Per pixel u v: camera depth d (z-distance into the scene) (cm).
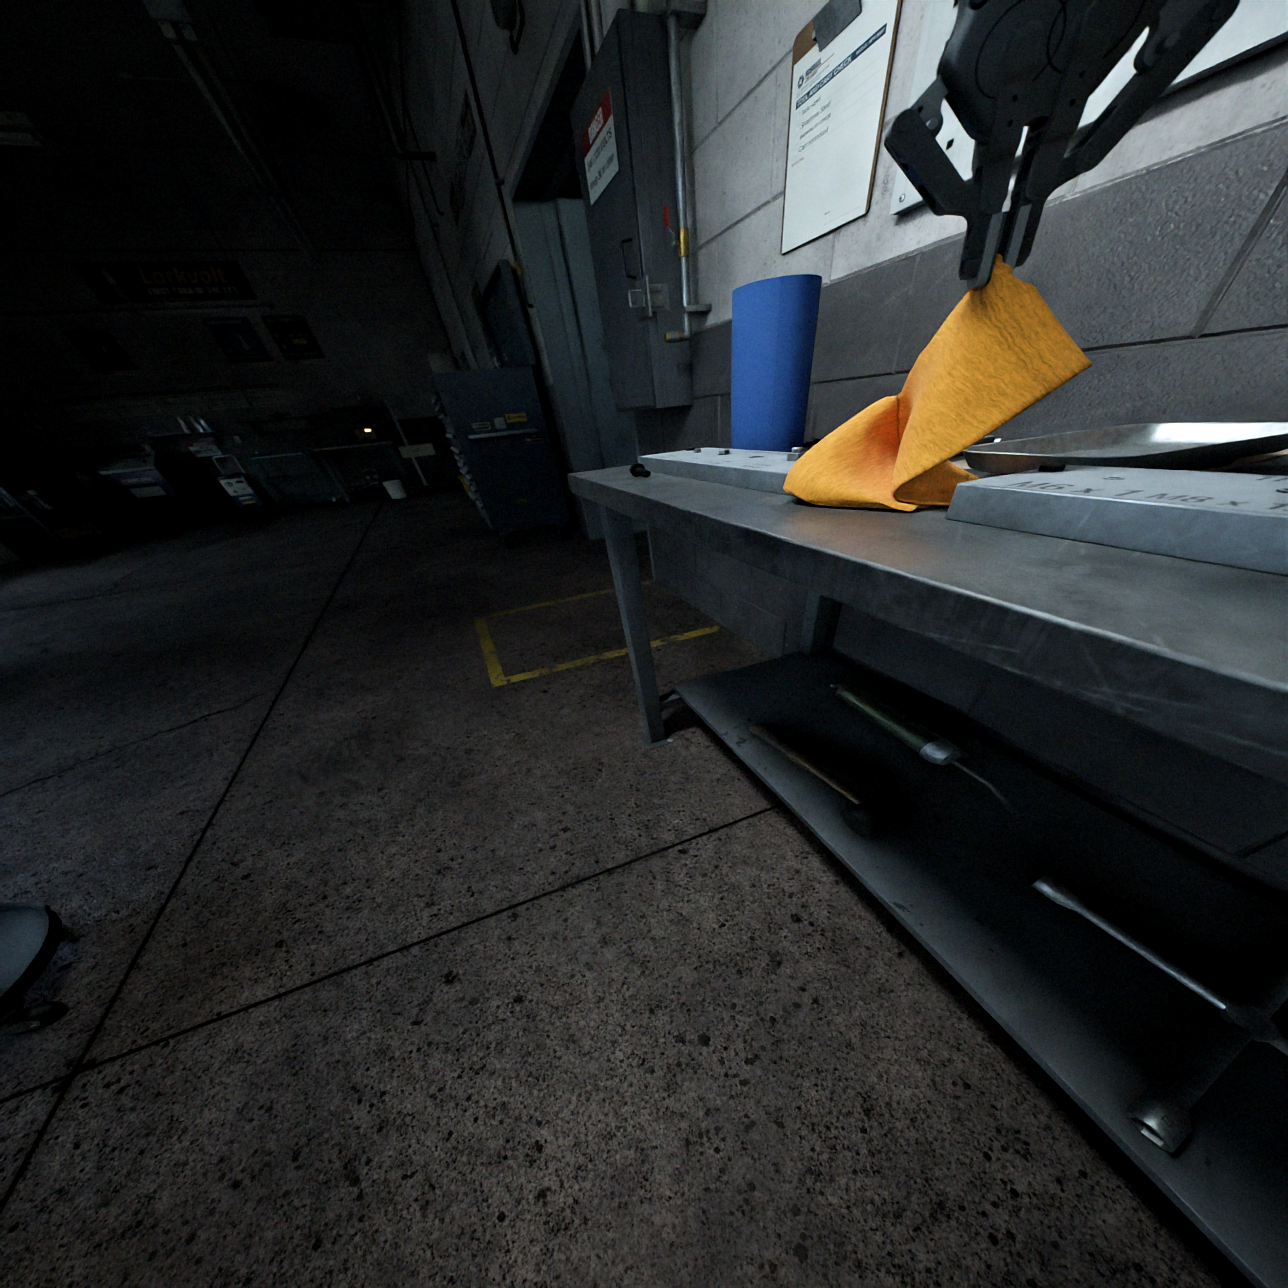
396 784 118.3
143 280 488.5
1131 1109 42.6
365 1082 64.3
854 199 73.6
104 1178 58.0
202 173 460.0
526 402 271.3
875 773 84.4
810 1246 48.6
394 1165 56.7
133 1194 56.5
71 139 421.8
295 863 98.9
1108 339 54.6
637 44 91.3
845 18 64.6
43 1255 52.8
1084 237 53.0
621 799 106.8
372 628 215.6
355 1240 51.7
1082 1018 50.1
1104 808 76.8
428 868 94.7
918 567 23.2
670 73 89.1
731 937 77.2
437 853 97.9
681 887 86.0
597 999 70.8
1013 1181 51.2
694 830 97.2
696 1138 56.5
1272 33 37.6
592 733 129.8
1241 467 36.3
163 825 112.7
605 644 178.9
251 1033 70.9
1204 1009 49.8
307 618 235.8
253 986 77.1
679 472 59.9
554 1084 62.3
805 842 92.2
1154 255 49.0
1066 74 19.8
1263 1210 37.9
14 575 401.1
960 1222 49.1
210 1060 68.3
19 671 207.6
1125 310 52.4
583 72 134.0
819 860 88.4
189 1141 60.4
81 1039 72.3
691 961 74.4
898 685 108.9
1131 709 16.2
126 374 526.2
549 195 206.0
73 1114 64.0
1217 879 61.9
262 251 505.6
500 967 76.3
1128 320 52.5
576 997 71.3
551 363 250.6
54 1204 56.4
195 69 157.5
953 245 64.7
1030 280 58.8
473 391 258.6
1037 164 22.2
